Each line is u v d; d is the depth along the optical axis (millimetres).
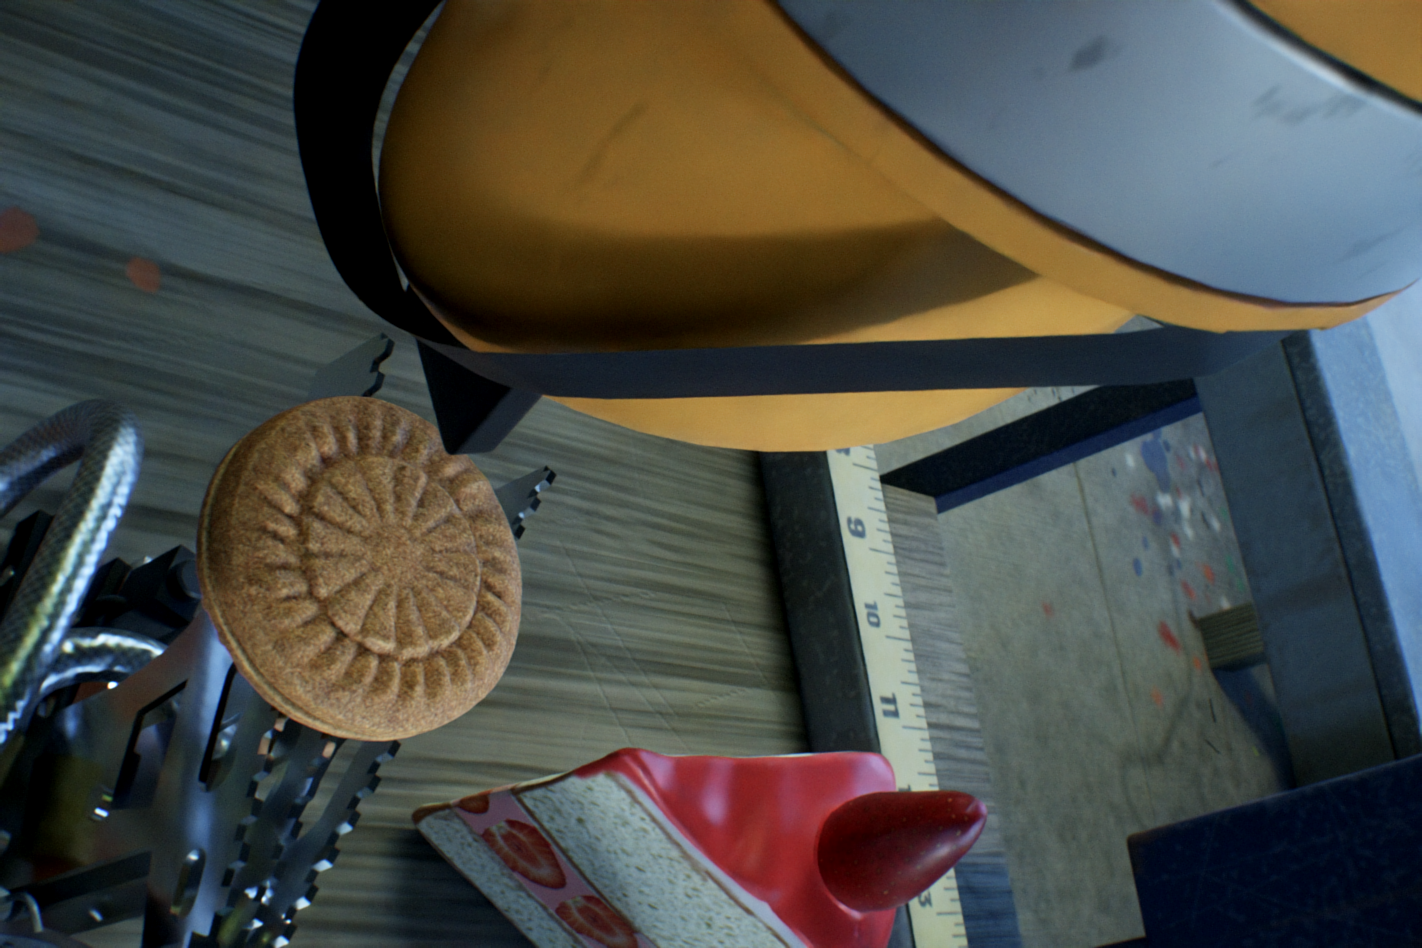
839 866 336
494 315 140
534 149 126
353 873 345
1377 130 95
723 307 132
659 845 331
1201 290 109
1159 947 631
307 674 207
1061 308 137
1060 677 2217
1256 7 89
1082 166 100
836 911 340
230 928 205
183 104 387
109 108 370
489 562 231
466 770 378
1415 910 572
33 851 243
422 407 409
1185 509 2686
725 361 127
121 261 359
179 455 352
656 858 334
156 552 340
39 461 289
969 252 125
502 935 367
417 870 358
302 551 211
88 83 368
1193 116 95
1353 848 591
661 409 145
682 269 129
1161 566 2550
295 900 209
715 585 464
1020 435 1622
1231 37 90
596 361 129
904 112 102
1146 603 2471
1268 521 668
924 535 1635
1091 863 2112
